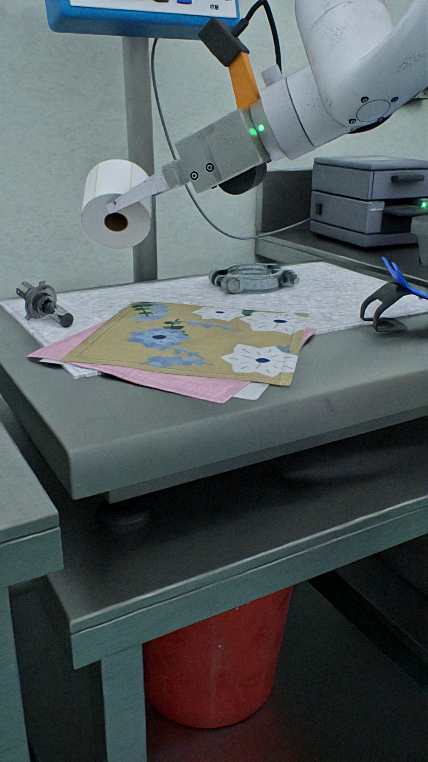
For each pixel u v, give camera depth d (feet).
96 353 2.207
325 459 2.317
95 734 2.021
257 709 3.499
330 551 1.962
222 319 2.565
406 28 1.638
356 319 2.614
